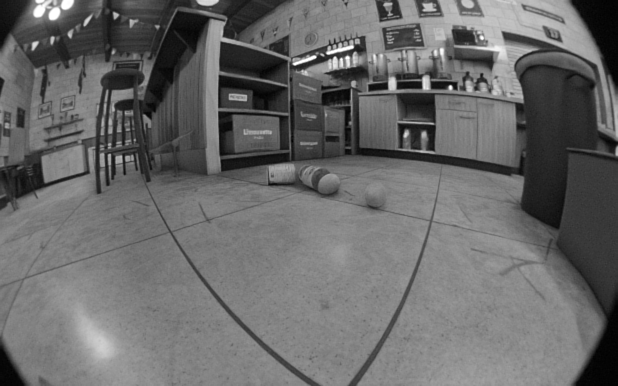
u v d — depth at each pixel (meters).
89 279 0.151
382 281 0.207
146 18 2.189
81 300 0.111
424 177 0.884
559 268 0.092
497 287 0.140
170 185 0.806
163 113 1.842
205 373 0.095
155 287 0.182
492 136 1.188
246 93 1.187
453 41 1.290
